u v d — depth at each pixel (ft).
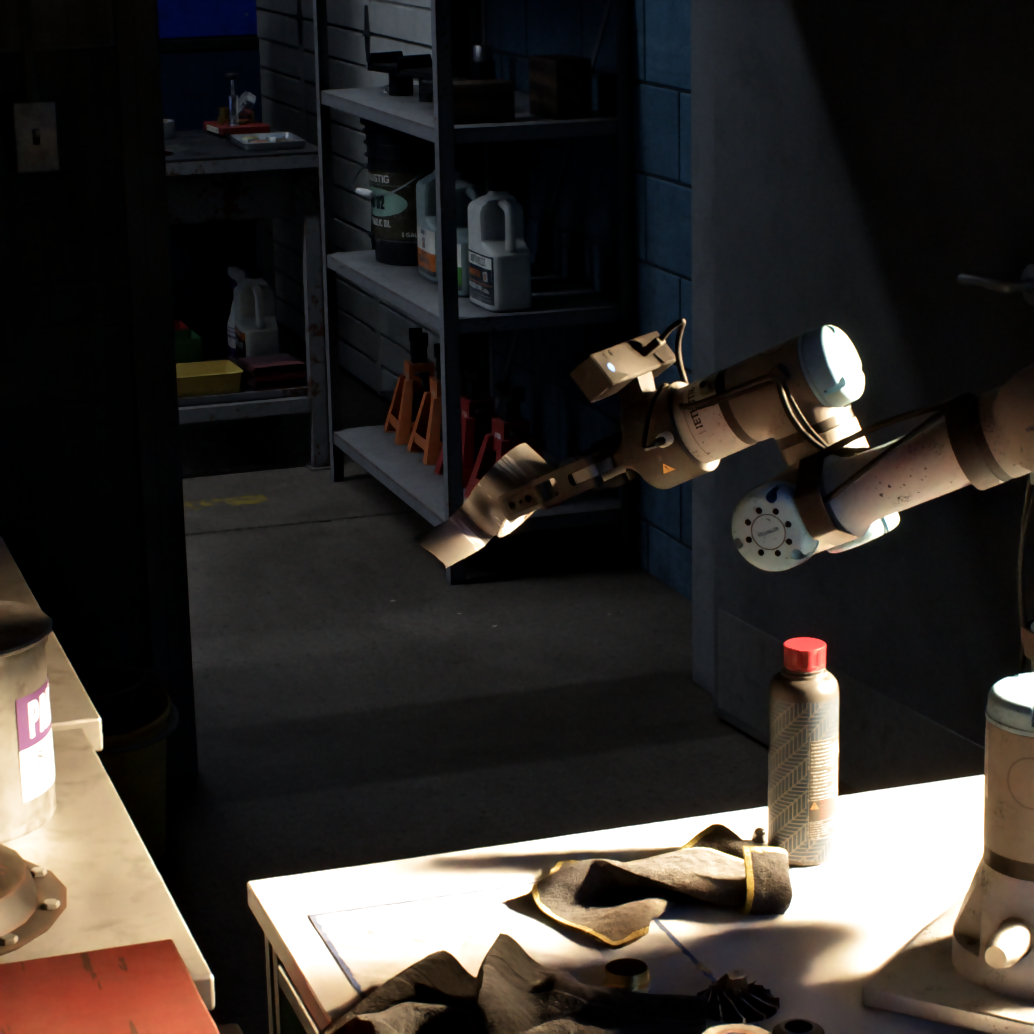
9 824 6.880
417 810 14.761
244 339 23.324
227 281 24.734
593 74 19.562
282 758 15.652
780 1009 5.840
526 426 19.655
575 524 19.496
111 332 14.433
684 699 16.585
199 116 24.266
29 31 13.834
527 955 5.861
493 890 6.538
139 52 14.071
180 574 14.859
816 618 14.858
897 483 5.824
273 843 14.310
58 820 7.041
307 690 16.914
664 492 19.000
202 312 24.726
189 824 14.614
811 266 14.419
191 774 15.173
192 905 13.483
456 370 18.876
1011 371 12.767
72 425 14.486
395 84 21.005
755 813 7.028
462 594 19.023
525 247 19.079
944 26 12.925
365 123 21.140
